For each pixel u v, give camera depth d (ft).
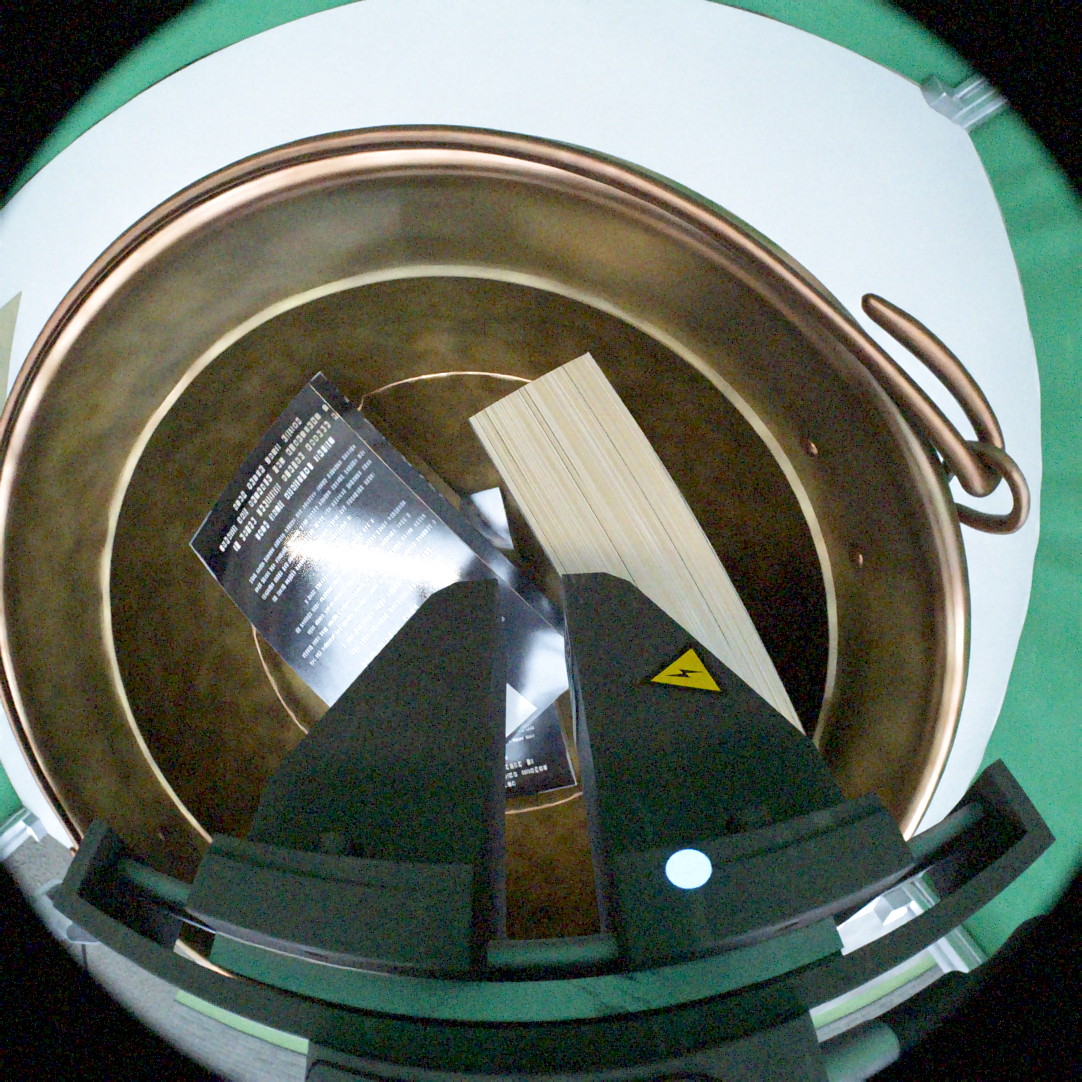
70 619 0.356
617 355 0.635
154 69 0.559
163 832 0.414
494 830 0.194
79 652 0.375
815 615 0.547
